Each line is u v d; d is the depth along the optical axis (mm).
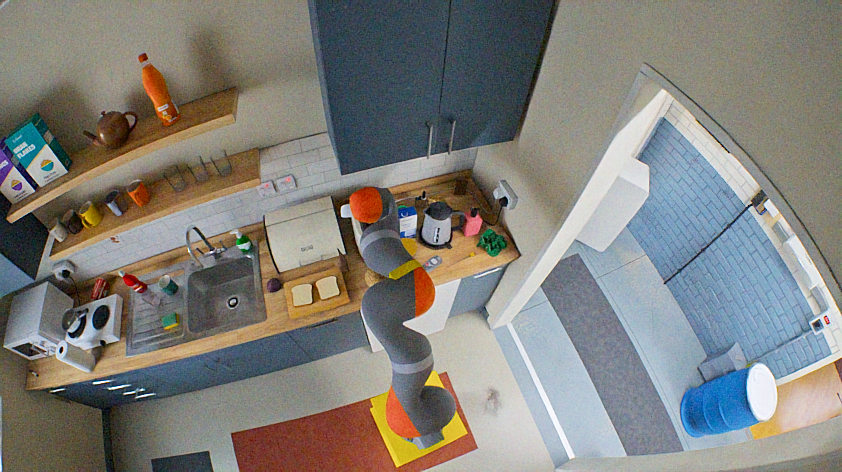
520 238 1696
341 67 887
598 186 1136
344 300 1512
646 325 2439
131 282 1368
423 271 966
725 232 1927
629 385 2145
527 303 2549
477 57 1008
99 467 1380
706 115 572
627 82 786
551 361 2280
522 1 858
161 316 1415
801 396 1835
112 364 1224
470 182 2000
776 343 1511
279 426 1941
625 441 1898
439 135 1259
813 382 1890
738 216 1749
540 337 2388
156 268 1566
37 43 492
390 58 917
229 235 1670
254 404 2012
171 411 1888
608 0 711
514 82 1147
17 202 732
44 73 585
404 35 865
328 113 1090
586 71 924
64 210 1034
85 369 1137
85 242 1022
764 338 1630
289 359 1914
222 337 1387
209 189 1185
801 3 222
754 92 429
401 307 891
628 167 2263
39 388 1045
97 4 553
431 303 937
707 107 568
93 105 805
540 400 2116
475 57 1005
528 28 954
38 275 1173
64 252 988
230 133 1220
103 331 1245
